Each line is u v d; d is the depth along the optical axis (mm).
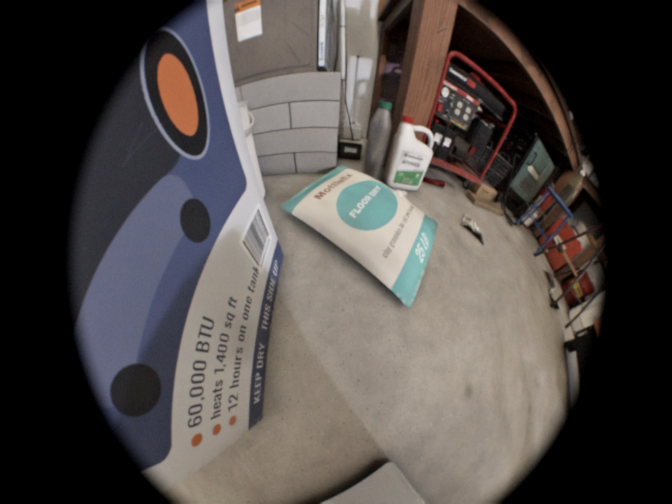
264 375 224
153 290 51
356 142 643
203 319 102
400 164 494
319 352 264
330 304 318
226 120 99
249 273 202
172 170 57
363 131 1018
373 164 530
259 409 177
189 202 82
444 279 364
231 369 133
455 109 383
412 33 170
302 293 327
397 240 341
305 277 349
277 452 145
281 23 132
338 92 344
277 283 331
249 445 141
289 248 390
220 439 72
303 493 96
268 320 271
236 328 159
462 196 685
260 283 241
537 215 559
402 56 465
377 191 412
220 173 116
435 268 382
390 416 196
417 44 184
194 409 60
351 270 365
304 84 316
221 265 136
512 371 188
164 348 52
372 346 274
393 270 313
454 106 374
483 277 374
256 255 224
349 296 330
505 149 533
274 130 443
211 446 56
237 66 214
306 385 228
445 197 628
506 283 363
